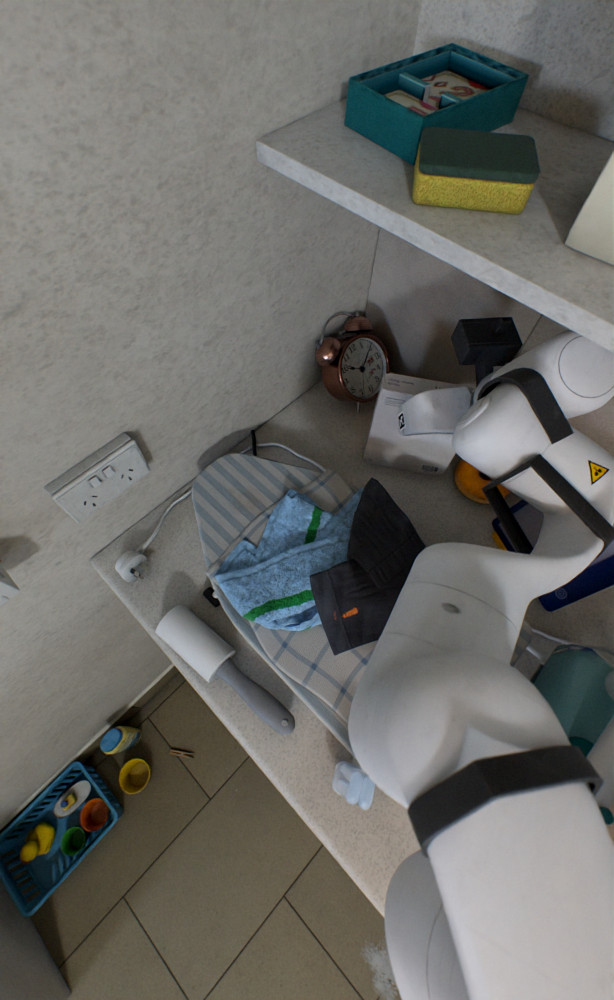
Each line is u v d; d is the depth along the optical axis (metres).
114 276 0.422
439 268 0.654
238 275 0.536
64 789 1.272
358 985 1.099
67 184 0.345
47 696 0.887
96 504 0.578
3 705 0.784
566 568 0.323
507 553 0.311
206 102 0.381
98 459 0.543
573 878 0.179
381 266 0.727
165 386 0.567
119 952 1.125
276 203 0.508
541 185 0.399
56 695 0.914
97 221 0.379
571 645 0.515
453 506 0.735
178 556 0.690
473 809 0.177
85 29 0.295
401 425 0.565
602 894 0.180
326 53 0.433
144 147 0.368
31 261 0.361
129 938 1.138
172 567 0.681
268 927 1.149
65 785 1.262
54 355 0.429
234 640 0.630
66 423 0.491
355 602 0.543
